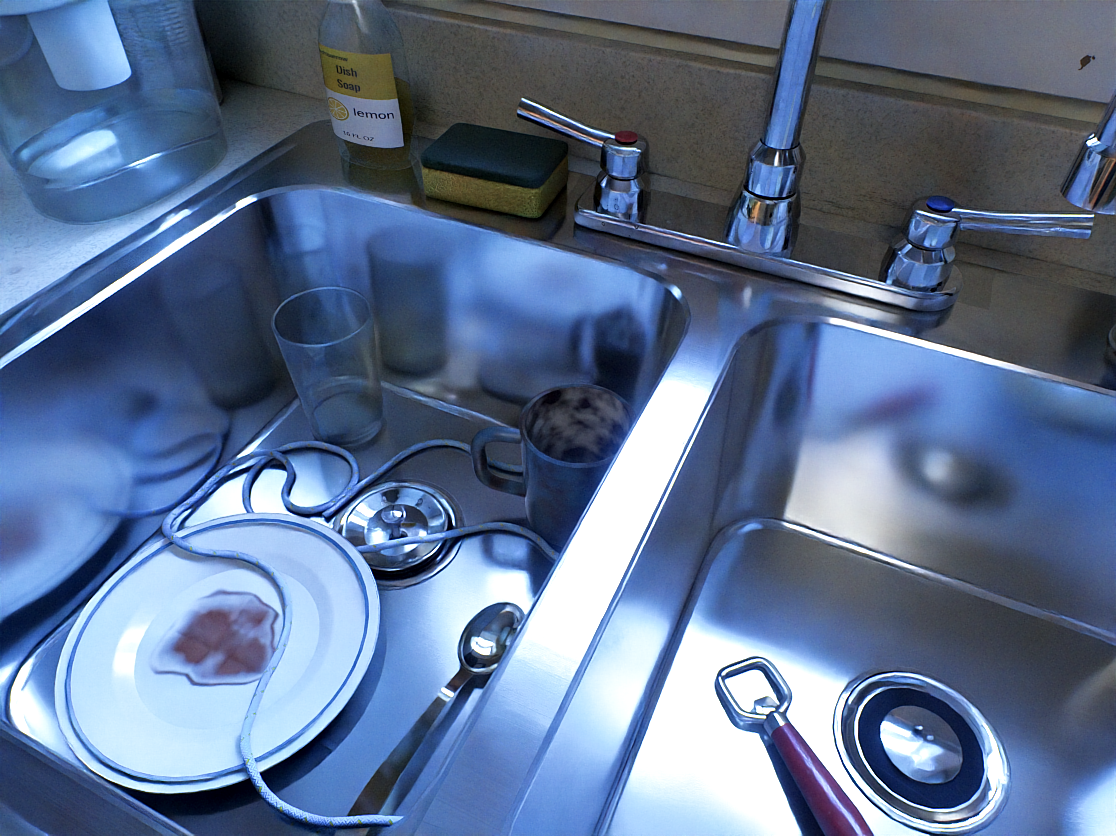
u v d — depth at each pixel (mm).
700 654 521
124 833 272
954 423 491
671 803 454
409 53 644
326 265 640
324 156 632
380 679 506
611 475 392
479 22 605
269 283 626
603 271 536
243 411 637
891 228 566
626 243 544
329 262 639
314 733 465
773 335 490
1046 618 542
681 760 471
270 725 473
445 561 570
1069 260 528
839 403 517
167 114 557
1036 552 520
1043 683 509
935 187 535
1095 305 497
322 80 699
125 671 501
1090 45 454
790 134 469
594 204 553
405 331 655
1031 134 490
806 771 447
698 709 494
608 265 531
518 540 586
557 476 521
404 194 589
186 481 601
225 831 441
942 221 458
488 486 587
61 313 481
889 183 546
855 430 524
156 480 574
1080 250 521
